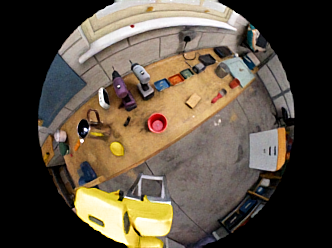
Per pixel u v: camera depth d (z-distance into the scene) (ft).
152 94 2.047
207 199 4.193
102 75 1.748
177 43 2.081
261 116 5.739
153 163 4.530
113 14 0.770
